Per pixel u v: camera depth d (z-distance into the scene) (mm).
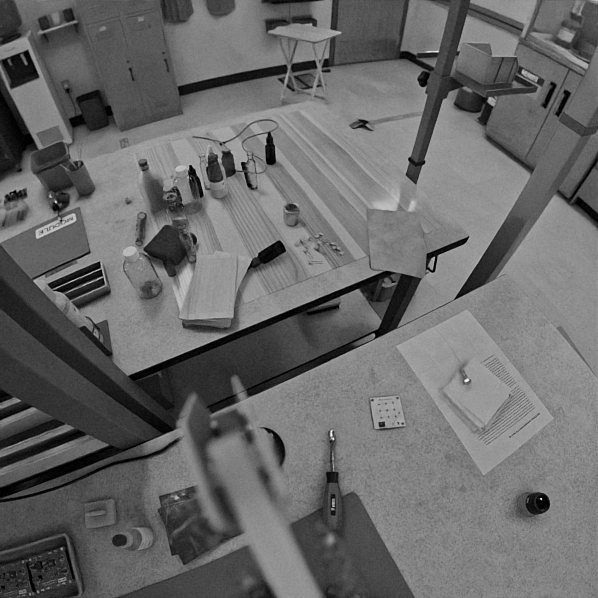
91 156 2538
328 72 3486
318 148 1111
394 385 649
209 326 719
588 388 635
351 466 564
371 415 615
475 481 544
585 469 540
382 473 557
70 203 958
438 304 1737
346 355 685
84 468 546
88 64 2512
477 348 694
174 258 786
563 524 488
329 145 1123
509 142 2520
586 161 1993
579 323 1673
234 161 1064
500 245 843
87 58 2470
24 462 462
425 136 905
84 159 2517
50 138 2526
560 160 605
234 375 1299
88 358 478
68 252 835
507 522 500
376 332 1462
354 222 904
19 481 1026
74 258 823
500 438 585
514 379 652
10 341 287
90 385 445
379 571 467
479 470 554
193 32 2727
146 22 2161
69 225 895
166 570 462
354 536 498
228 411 161
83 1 1836
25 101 2198
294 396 636
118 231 883
